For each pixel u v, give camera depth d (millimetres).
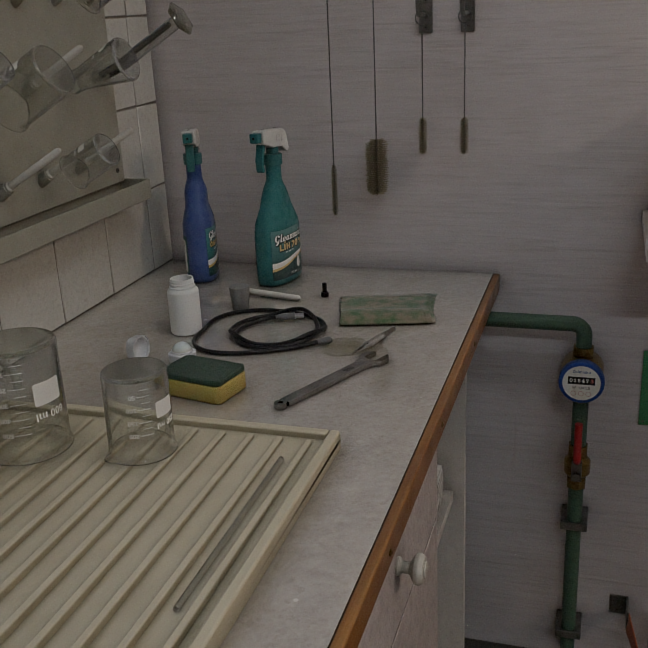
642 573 1686
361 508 861
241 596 719
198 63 1611
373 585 761
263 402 1103
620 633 1744
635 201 1464
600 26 1392
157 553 778
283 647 679
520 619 1802
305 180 1625
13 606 728
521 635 1814
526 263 1553
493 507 1735
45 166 1322
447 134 1520
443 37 1469
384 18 1487
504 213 1536
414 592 1073
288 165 1625
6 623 695
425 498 1108
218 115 1633
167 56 1625
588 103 1435
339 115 1565
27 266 1317
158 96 1657
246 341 1288
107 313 1461
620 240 1492
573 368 1493
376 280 1565
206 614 706
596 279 1526
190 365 1144
